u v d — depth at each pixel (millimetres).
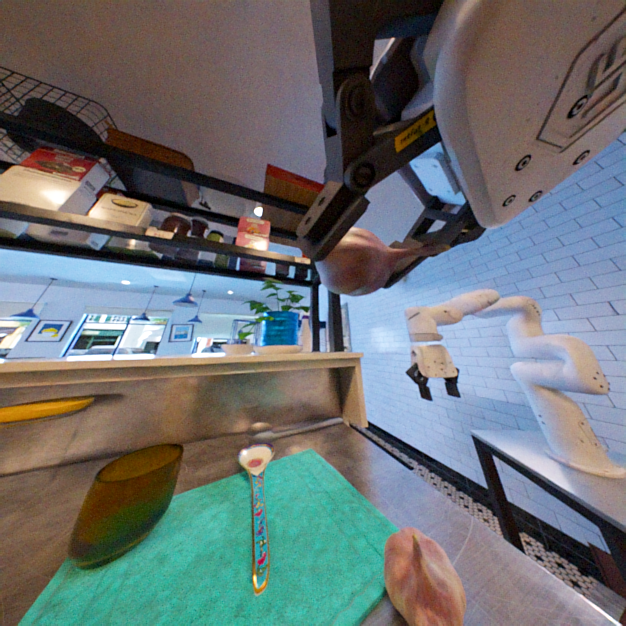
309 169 937
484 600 140
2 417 249
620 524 296
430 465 1288
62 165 518
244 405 458
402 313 1735
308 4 488
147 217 581
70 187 504
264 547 168
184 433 395
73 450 330
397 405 1628
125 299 4446
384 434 1717
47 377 290
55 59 572
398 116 70
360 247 86
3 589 151
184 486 262
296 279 881
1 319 3588
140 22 510
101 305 4223
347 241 88
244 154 860
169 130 761
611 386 707
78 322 3955
